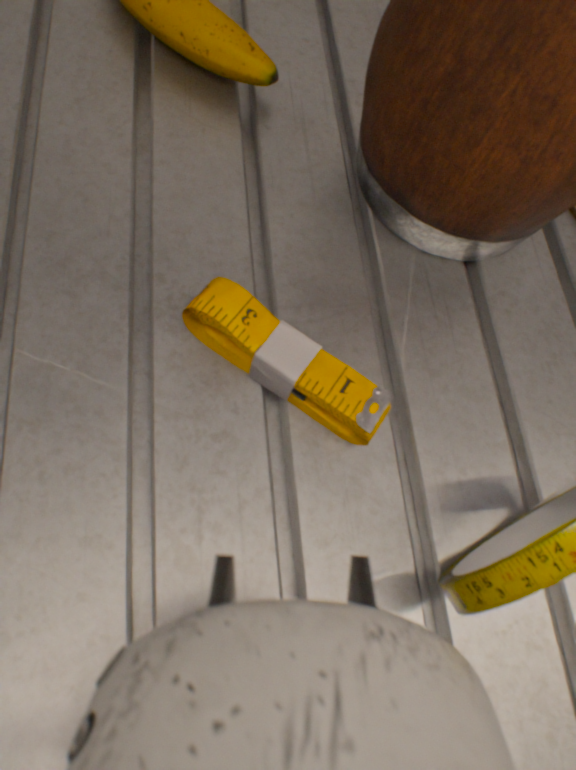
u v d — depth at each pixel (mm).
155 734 81
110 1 343
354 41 373
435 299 300
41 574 212
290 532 249
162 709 84
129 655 100
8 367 253
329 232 304
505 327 302
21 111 298
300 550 235
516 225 275
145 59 346
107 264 270
